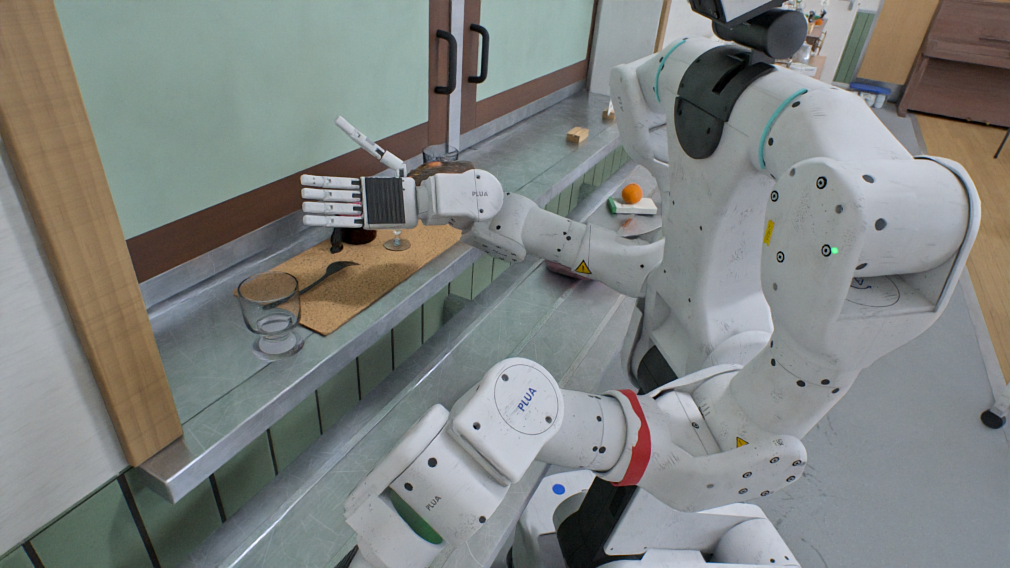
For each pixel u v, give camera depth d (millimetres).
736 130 609
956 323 2765
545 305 1196
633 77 829
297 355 844
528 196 1394
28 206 493
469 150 1634
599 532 1031
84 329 557
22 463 559
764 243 550
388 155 911
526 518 1248
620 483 600
